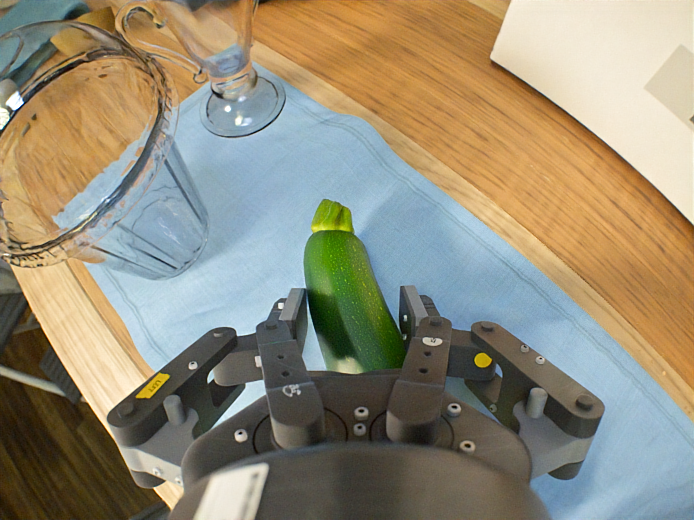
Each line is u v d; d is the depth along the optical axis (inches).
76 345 7.58
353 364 5.98
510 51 9.06
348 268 6.58
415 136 9.22
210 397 4.40
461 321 7.72
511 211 8.55
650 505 6.18
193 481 2.63
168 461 3.07
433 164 8.95
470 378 5.03
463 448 2.87
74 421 39.31
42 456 37.52
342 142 8.50
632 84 7.00
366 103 9.57
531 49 8.51
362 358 5.95
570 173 8.92
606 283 7.97
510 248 8.21
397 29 10.60
